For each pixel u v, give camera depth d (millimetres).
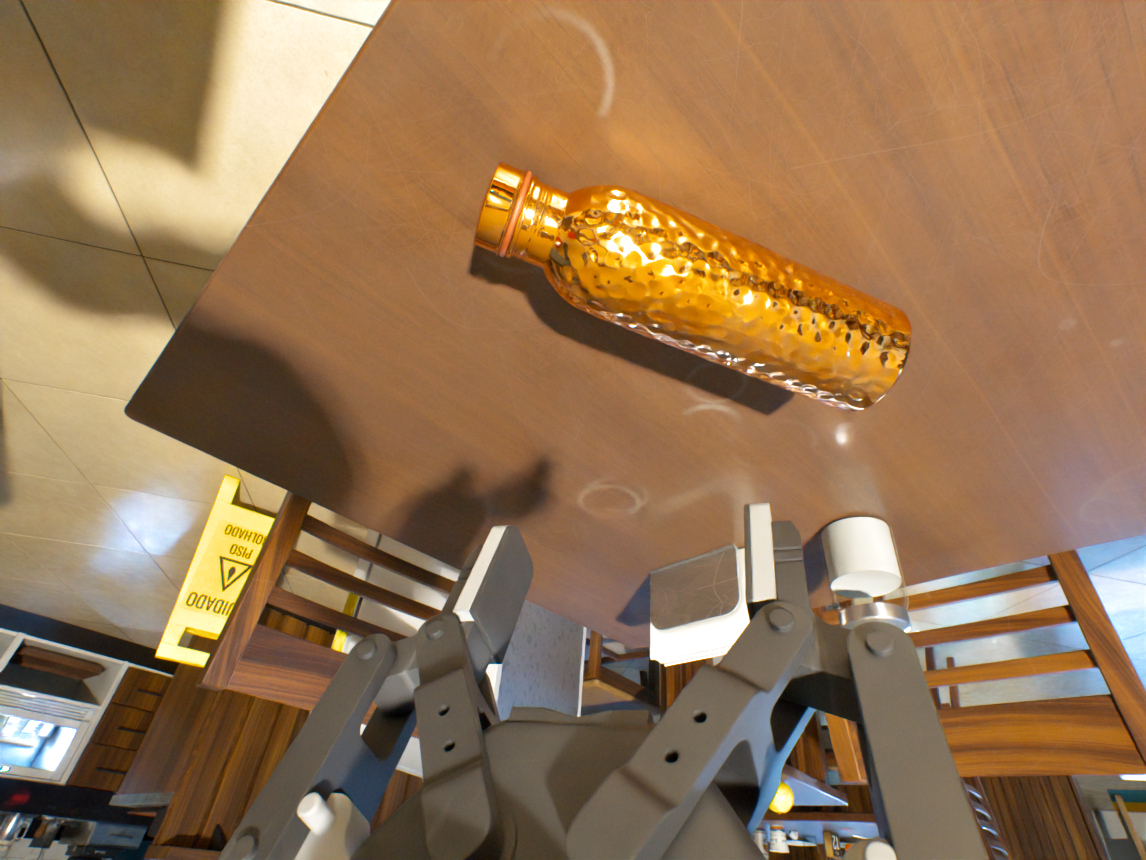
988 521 618
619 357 479
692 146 342
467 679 138
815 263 396
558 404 530
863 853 93
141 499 2350
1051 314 412
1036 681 3093
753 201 365
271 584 896
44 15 1021
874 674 115
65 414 1935
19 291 1524
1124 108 311
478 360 495
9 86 1120
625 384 502
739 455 566
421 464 622
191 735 2586
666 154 347
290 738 2796
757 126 331
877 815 111
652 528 686
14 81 1112
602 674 2273
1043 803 3739
